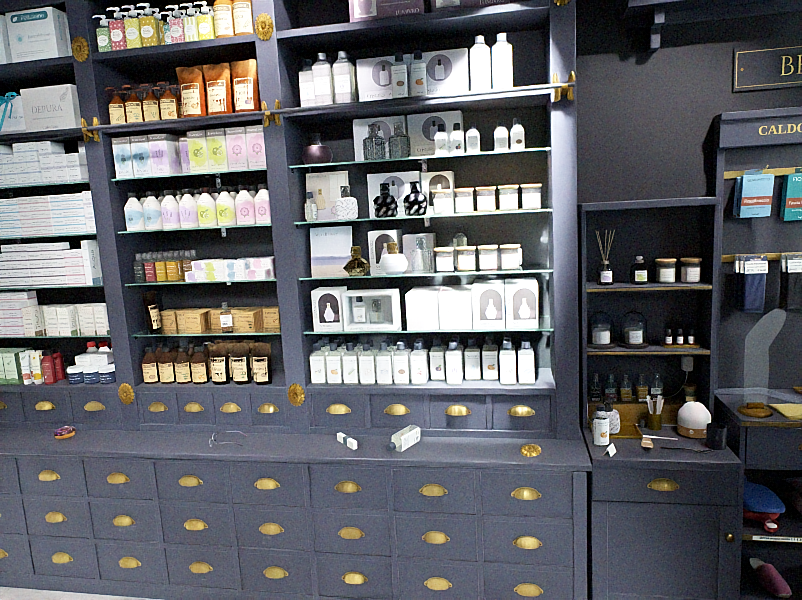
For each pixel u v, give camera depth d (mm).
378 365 2633
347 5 2676
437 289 2663
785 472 2675
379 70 2490
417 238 2567
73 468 2747
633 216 2600
